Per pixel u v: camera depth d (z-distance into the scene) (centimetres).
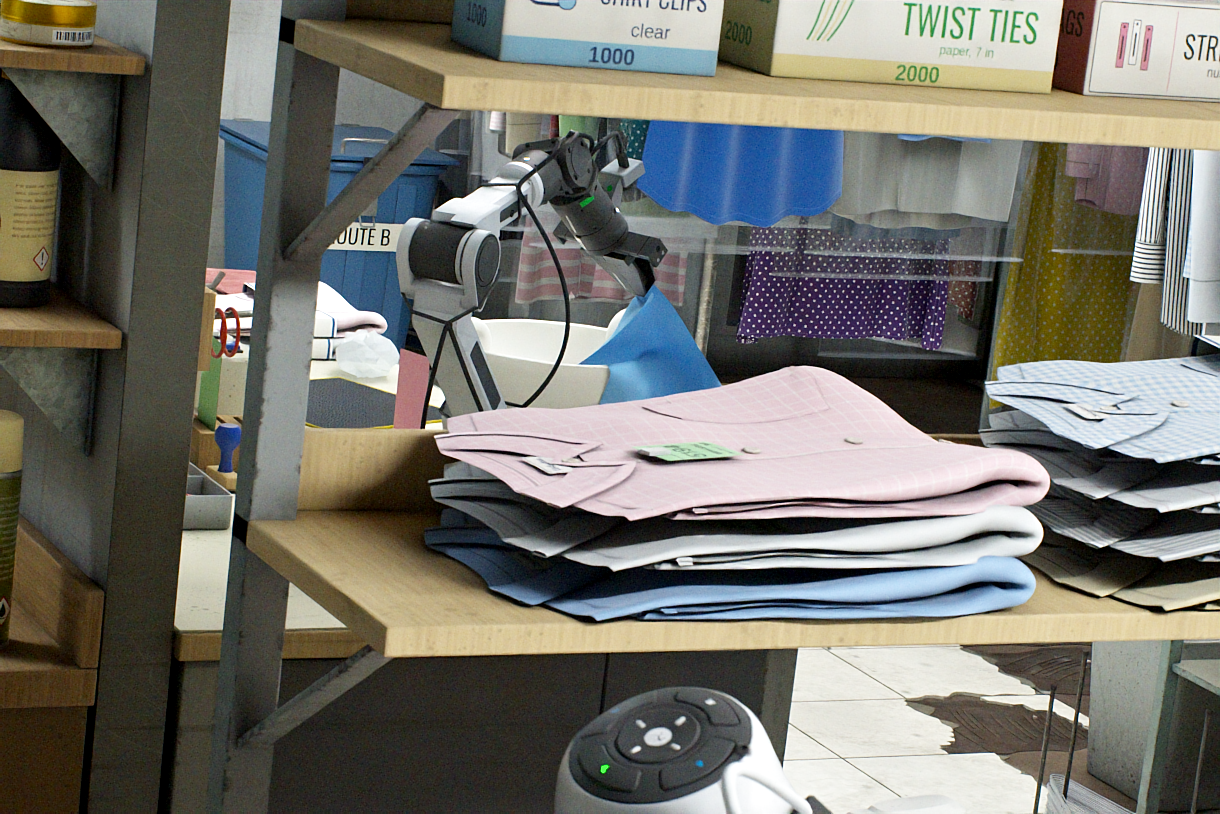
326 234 198.0
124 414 337.1
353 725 355.4
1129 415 215.3
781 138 674.0
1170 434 210.9
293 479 205.0
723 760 124.8
